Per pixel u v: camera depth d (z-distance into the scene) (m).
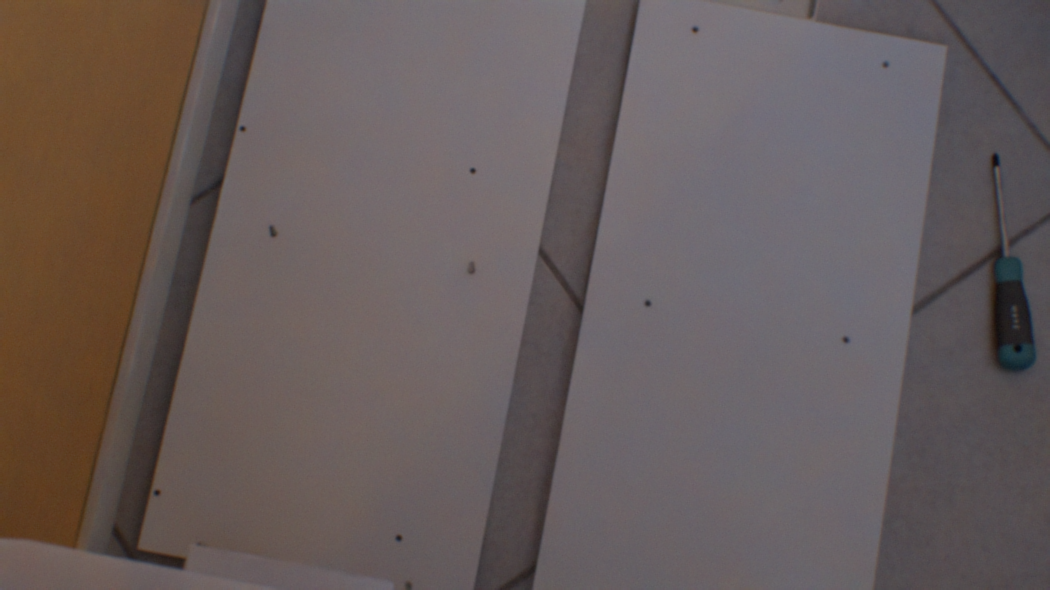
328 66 1.862
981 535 1.785
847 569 1.758
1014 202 1.869
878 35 1.891
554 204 1.853
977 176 1.874
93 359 1.620
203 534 1.744
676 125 1.861
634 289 1.818
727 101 1.869
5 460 1.406
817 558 1.760
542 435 1.796
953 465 1.801
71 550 1.162
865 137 1.864
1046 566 1.780
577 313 1.827
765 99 1.871
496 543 1.769
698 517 1.766
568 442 1.780
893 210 1.846
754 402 1.795
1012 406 1.817
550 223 1.848
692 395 1.795
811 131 1.864
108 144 1.537
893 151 1.861
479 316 1.804
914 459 1.802
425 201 1.830
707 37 1.885
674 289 1.820
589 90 1.884
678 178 1.848
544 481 1.785
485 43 1.873
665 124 1.861
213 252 1.811
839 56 1.884
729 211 1.841
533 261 1.819
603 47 1.896
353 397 1.781
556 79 1.866
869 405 1.797
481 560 1.765
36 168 1.348
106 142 1.529
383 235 1.821
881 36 1.891
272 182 1.830
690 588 1.750
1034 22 1.917
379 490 1.760
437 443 1.772
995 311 1.827
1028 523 1.790
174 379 1.798
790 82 1.876
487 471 1.767
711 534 1.763
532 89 1.862
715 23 1.889
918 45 1.890
